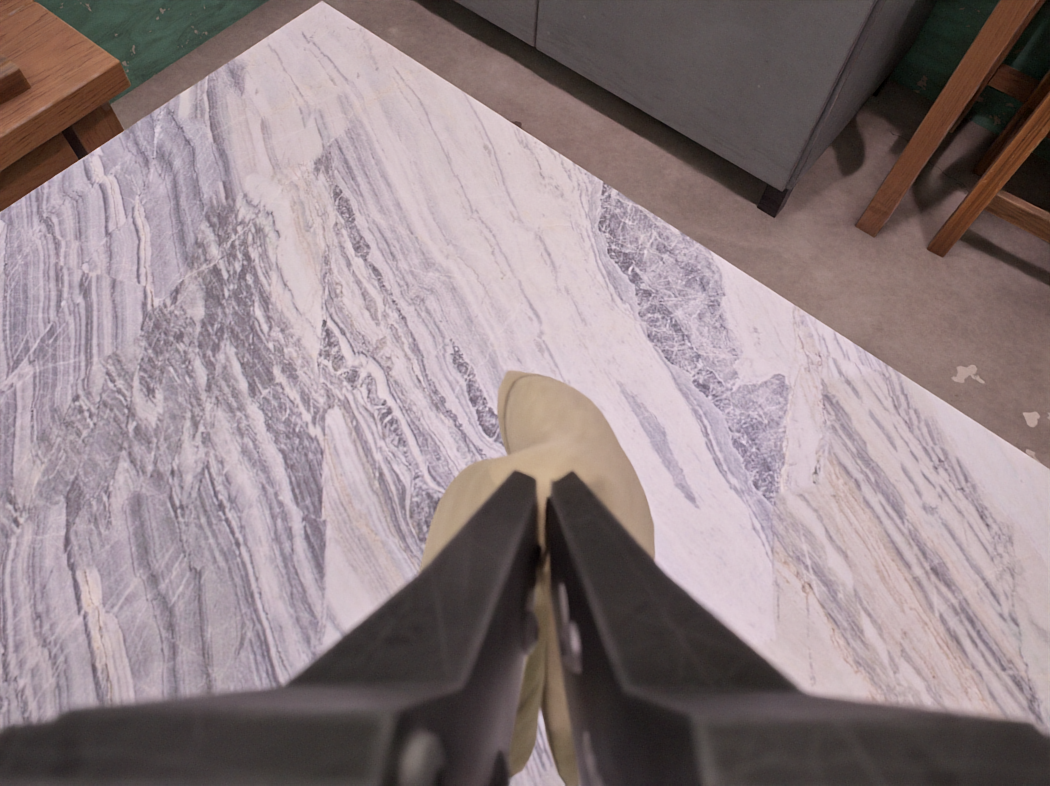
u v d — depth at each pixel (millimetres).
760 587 422
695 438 461
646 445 457
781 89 1267
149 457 441
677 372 481
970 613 420
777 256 1467
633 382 476
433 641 77
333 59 593
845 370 486
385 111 570
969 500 450
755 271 1449
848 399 477
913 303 1431
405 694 63
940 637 414
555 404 154
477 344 484
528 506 106
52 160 898
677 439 460
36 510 424
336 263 507
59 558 413
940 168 1587
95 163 537
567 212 534
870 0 1079
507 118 1600
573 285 507
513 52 1690
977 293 1447
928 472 457
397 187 538
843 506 445
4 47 863
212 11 1635
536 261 514
